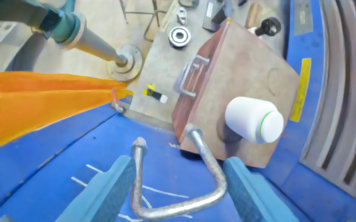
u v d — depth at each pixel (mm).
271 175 276
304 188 165
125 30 1150
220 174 77
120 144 240
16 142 76
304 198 152
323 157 161
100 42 545
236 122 174
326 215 77
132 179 78
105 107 406
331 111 166
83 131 210
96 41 503
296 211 145
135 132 328
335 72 157
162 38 402
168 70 425
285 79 241
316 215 99
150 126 420
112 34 1136
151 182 172
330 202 86
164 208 61
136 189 77
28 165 70
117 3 1061
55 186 81
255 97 235
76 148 161
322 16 164
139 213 59
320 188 126
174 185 183
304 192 160
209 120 230
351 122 106
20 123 1045
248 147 255
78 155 150
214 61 222
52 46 1003
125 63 1082
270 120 129
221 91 223
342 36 119
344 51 125
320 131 187
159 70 421
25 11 73
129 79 1213
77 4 952
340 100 144
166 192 162
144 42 1208
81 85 1181
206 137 235
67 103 1183
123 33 1154
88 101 1226
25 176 57
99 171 145
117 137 262
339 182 92
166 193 159
